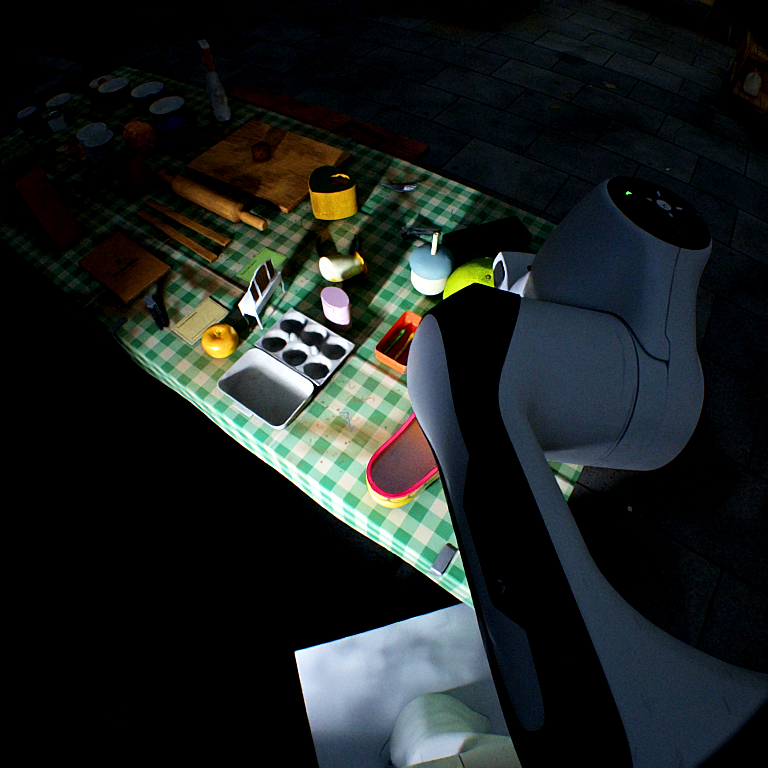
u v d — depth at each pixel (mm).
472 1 3277
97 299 895
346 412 764
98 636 1172
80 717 1050
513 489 168
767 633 1164
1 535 1306
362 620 1223
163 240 986
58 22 3974
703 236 231
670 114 2715
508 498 165
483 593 172
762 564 1277
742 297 1867
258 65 2968
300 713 1095
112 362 1661
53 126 1252
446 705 636
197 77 2895
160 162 1149
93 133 1050
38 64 3012
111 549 1301
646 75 3025
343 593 1259
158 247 974
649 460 244
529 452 182
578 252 261
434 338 232
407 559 736
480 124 2538
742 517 1360
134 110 1311
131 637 1177
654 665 121
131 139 1112
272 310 879
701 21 4010
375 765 628
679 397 227
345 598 1252
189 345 835
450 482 210
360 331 854
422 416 242
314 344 833
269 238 986
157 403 1571
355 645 723
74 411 1550
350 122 1693
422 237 990
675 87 2952
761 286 1908
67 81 2828
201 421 1537
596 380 220
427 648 721
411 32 3282
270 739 1059
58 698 1070
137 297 897
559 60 3077
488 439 185
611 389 221
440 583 721
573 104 2712
